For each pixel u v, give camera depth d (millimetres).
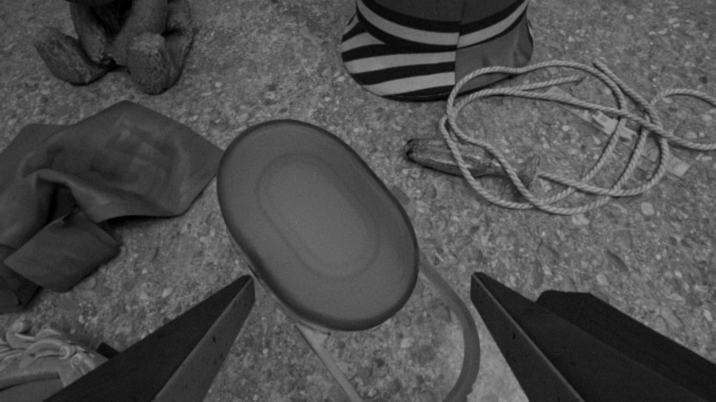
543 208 361
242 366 321
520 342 110
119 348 335
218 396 311
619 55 464
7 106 494
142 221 396
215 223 389
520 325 114
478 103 442
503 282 340
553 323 113
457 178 395
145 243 383
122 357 99
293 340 328
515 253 352
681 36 472
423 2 365
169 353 101
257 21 544
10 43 558
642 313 320
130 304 354
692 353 300
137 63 446
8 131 472
